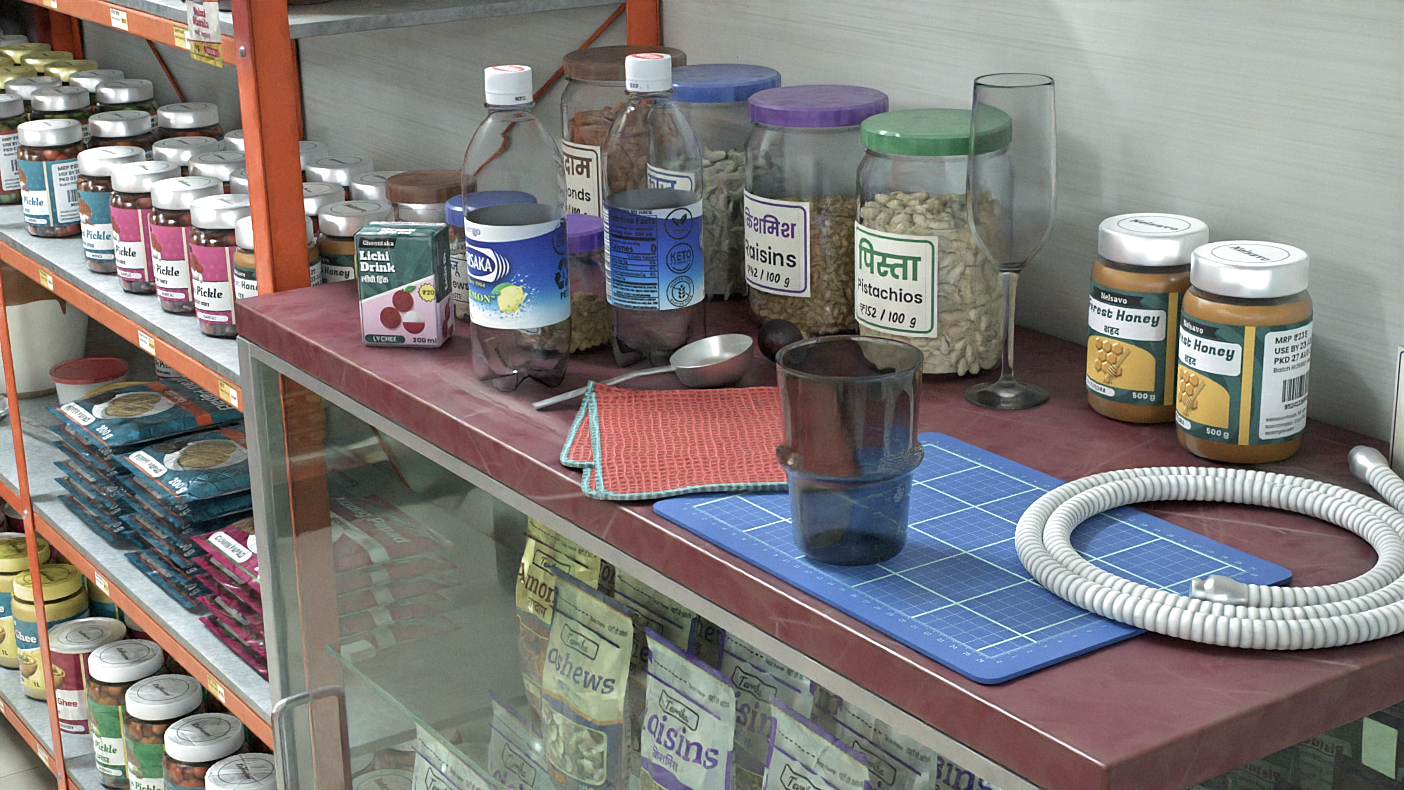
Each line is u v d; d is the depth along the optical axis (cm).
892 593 111.4
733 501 124.8
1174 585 111.5
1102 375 137.7
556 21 209.6
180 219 206.3
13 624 286.2
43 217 241.0
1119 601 106.4
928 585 112.3
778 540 118.8
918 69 164.9
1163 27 142.8
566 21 208.0
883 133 143.5
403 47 239.0
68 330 296.2
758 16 181.1
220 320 200.4
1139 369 135.8
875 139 144.0
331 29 175.9
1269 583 111.5
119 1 197.0
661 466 129.3
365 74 248.7
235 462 228.7
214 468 227.1
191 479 225.0
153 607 226.1
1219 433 129.1
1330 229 134.3
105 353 317.7
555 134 214.1
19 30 358.6
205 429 247.2
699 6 188.3
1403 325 131.1
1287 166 136.2
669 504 124.6
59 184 240.0
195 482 224.3
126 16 195.8
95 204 223.0
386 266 156.2
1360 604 106.2
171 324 206.4
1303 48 133.4
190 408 247.2
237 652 214.7
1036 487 125.9
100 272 226.2
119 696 258.1
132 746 249.8
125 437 240.3
